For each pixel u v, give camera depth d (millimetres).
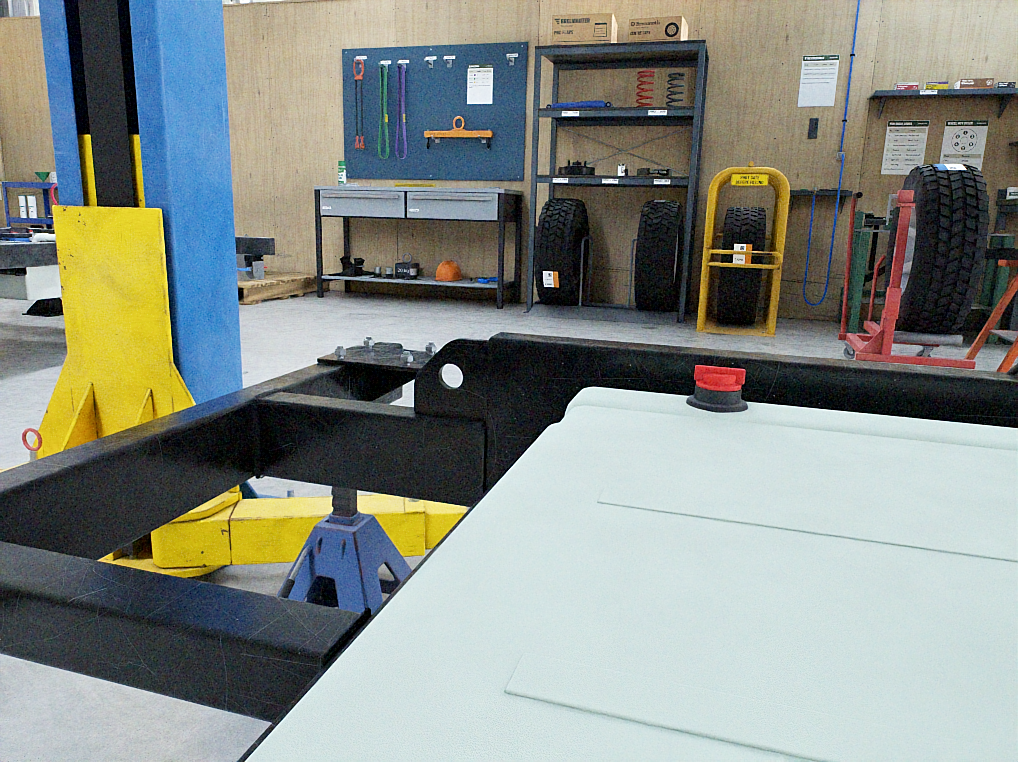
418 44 6025
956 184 3255
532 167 5344
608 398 660
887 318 3380
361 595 1151
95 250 1493
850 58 5172
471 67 5924
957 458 536
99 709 1098
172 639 423
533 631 290
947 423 614
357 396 1167
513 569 339
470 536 372
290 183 6609
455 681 257
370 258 6533
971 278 3206
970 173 3313
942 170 3345
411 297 6365
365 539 1195
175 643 423
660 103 5588
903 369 705
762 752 228
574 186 5862
